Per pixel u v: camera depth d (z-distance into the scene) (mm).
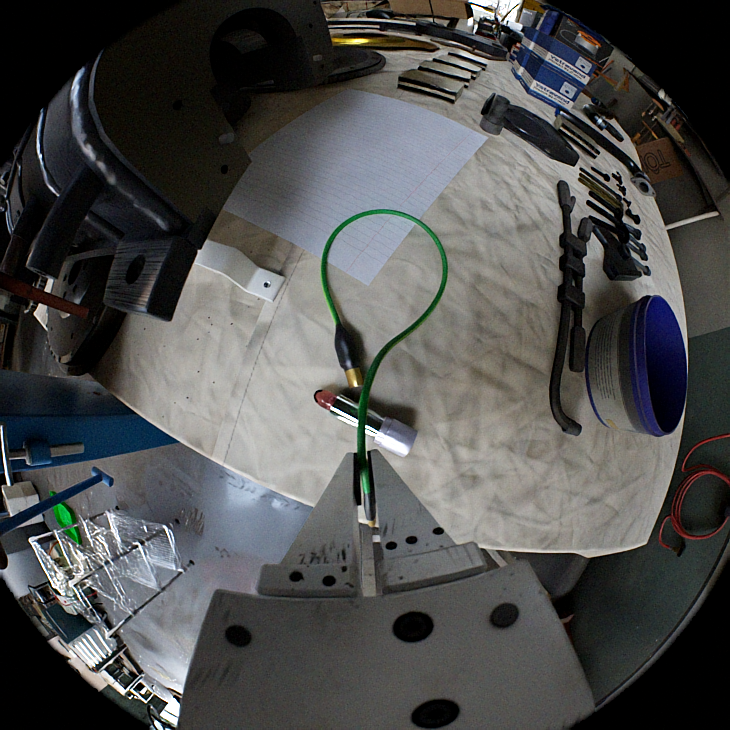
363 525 881
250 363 205
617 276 199
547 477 196
